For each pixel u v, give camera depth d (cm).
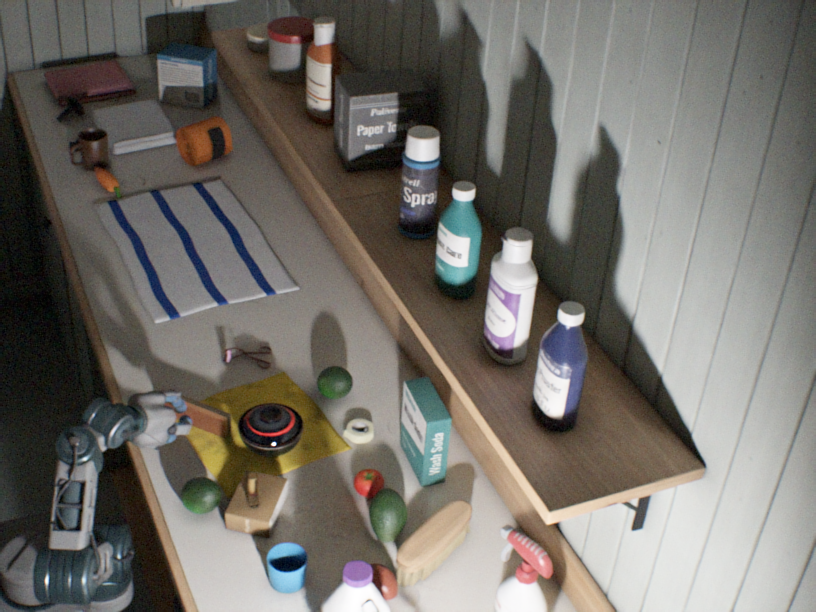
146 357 259.1
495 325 176.3
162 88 355.7
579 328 159.8
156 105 348.8
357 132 219.1
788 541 148.2
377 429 243.7
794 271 137.3
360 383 255.3
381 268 198.6
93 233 298.2
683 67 150.0
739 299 148.6
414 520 223.4
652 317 168.8
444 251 189.0
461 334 184.8
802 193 133.3
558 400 163.5
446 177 224.2
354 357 262.5
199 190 316.4
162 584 307.6
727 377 154.3
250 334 267.5
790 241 137.0
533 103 189.4
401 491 229.5
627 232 170.6
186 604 204.3
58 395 382.6
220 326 269.4
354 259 284.1
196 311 273.2
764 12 132.9
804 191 132.9
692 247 156.7
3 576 225.6
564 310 158.4
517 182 200.2
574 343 159.4
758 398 148.8
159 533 217.6
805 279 135.8
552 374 161.9
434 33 219.6
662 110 156.2
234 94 361.8
